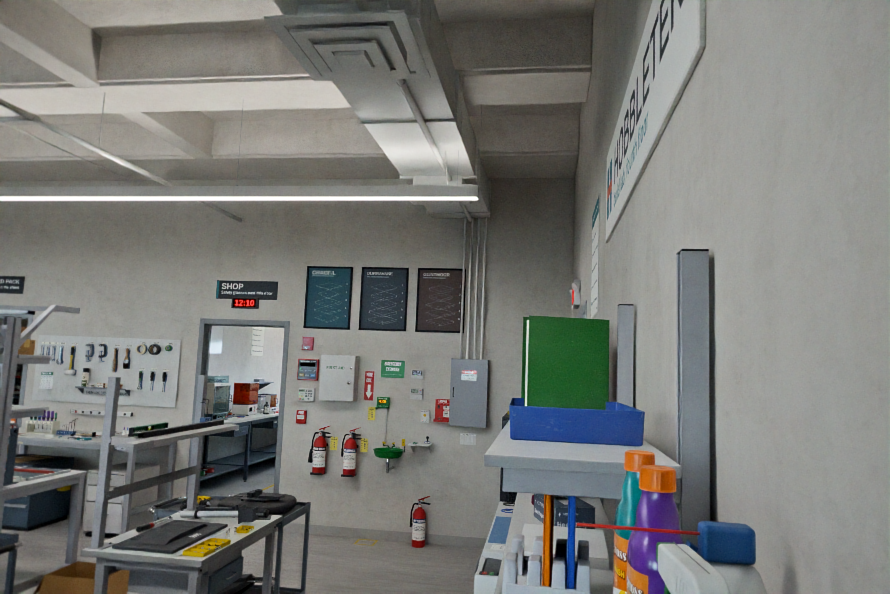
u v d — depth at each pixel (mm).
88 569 4470
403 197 4581
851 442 546
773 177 751
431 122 4032
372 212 6839
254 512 3594
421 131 4244
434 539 6356
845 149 570
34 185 7487
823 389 604
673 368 1311
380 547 6187
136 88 4765
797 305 671
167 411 6928
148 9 4363
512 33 4300
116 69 4720
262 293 6912
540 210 6575
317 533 6535
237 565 3280
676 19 1297
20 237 7437
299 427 6692
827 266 601
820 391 610
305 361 6725
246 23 4496
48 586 4161
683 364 995
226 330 10001
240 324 6908
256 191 4739
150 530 3291
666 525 691
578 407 1991
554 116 5885
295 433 6691
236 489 8638
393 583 5188
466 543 6307
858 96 548
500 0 4092
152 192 4864
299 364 6731
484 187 5981
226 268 7014
